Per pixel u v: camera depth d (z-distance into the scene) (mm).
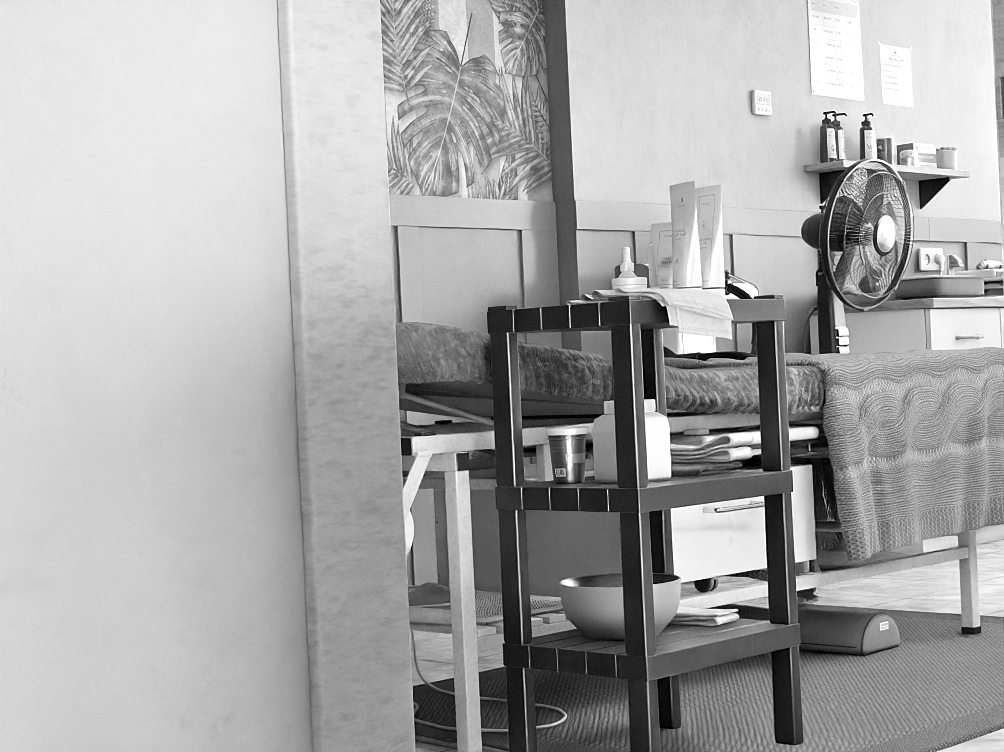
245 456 1001
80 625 923
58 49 925
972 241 6811
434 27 4996
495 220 5127
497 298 5137
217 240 992
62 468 919
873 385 3690
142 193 959
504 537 2914
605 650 2799
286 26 1020
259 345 1010
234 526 994
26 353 907
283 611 1016
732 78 5808
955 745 2955
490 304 5116
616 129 5396
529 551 3476
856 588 4993
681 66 5625
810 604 4661
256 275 1011
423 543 4891
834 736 3033
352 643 1036
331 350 1032
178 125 976
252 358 1007
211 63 993
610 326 2805
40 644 907
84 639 925
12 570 897
